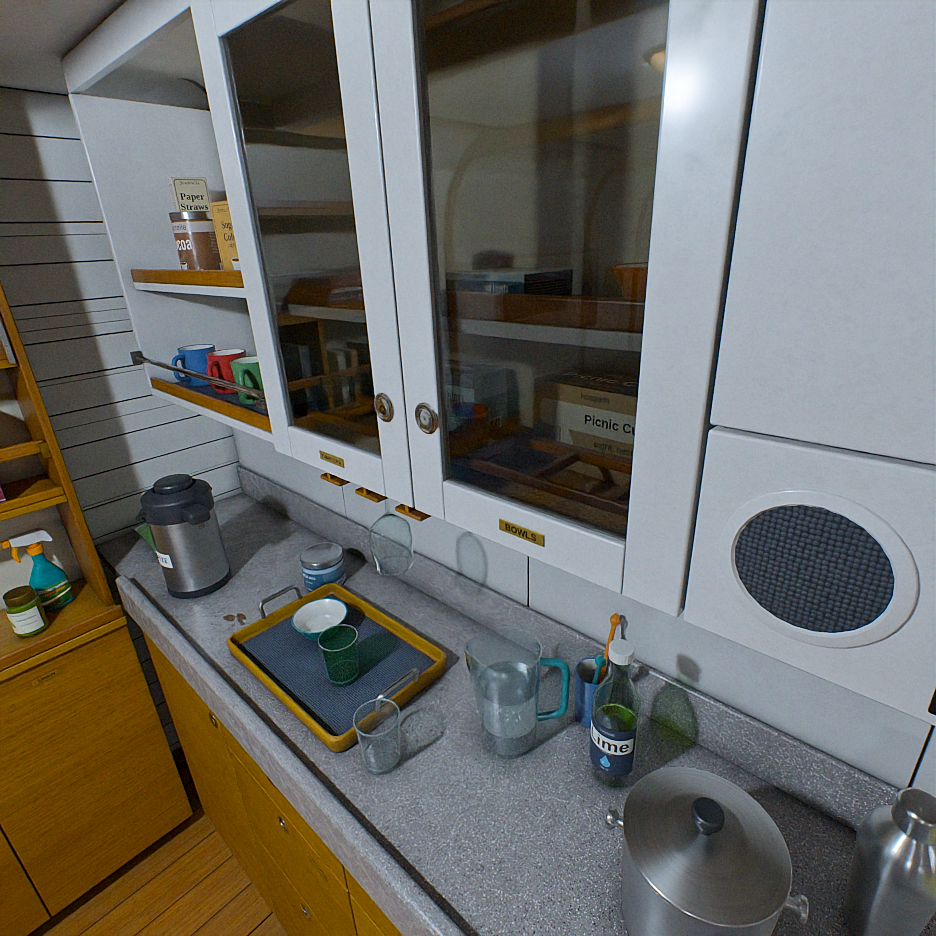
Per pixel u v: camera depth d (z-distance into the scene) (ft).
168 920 4.931
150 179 3.991
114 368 5.019
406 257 1.868
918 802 1.886
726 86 1.104
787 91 1.041
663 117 1.199
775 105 1.060
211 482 5.929
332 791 2.769
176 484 4.117
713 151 1.155
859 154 1.000
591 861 2.411
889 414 1.091
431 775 2.830
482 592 3.784
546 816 2.606
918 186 0.960
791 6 0.999
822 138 1.028
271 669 3.542
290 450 2.901
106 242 4.740
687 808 2.051
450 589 4.031
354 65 1.755
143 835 5.238
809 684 2.464
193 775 5.334
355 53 1.736
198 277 3.296
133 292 4.077
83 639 4.406
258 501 5.963
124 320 4.977
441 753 2.948
